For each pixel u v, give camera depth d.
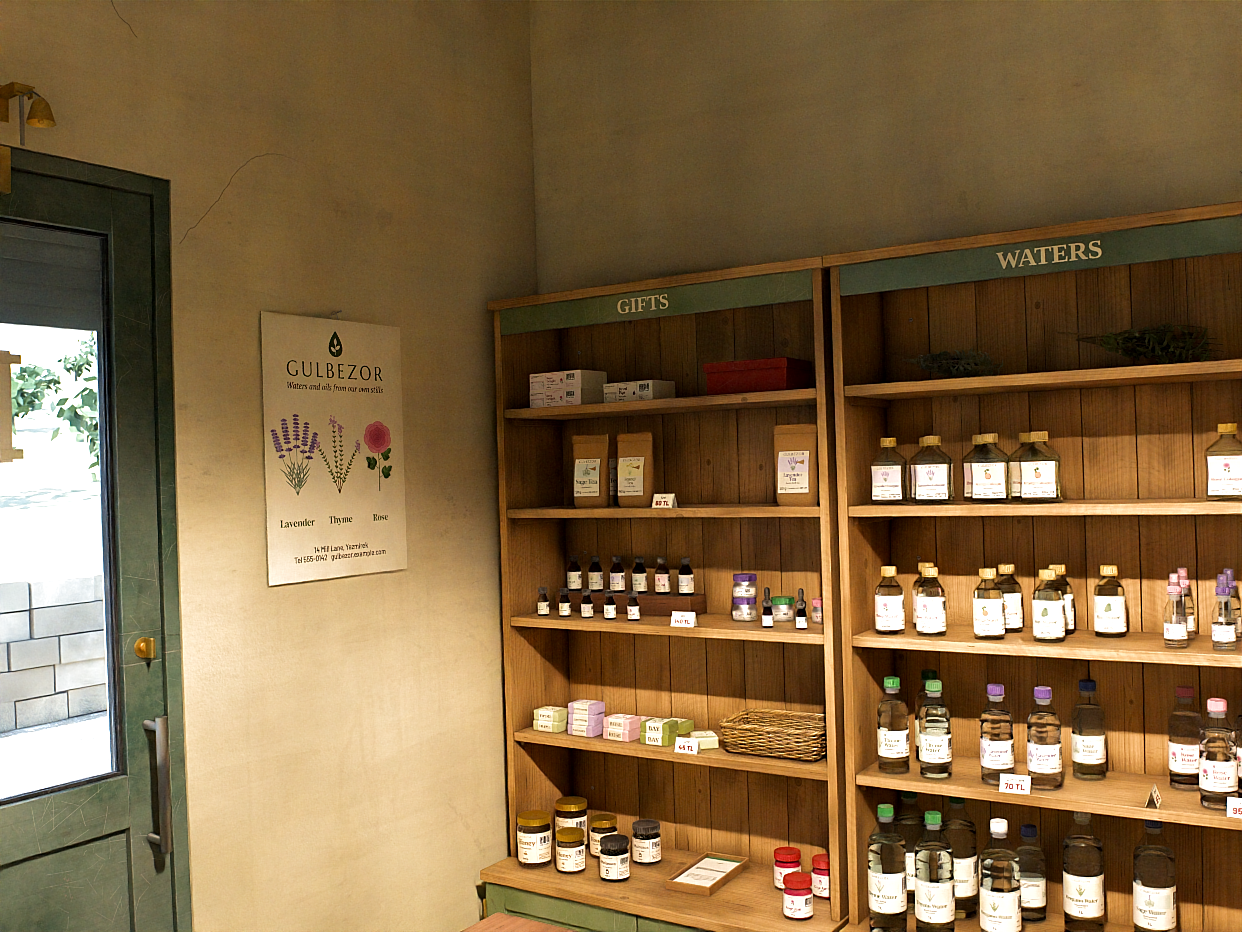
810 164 2.801
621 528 3.099
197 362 2.309
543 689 3.101
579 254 3.184
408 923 2.758
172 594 2.249
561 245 3.218
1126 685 2.399
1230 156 2.290
